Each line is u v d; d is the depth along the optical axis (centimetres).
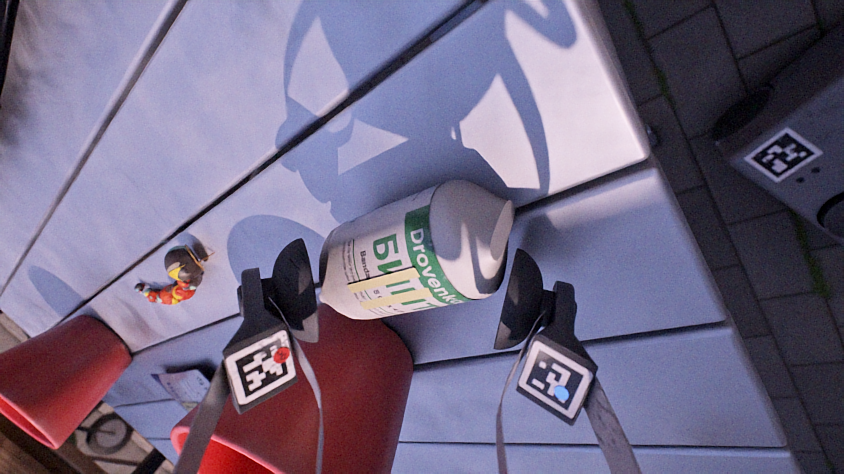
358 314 16.8
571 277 17.0
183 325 35.4
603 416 11.1
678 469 20.5
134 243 30.9
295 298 13.6
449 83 14.6
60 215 33.4
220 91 19.2
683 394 17.9
